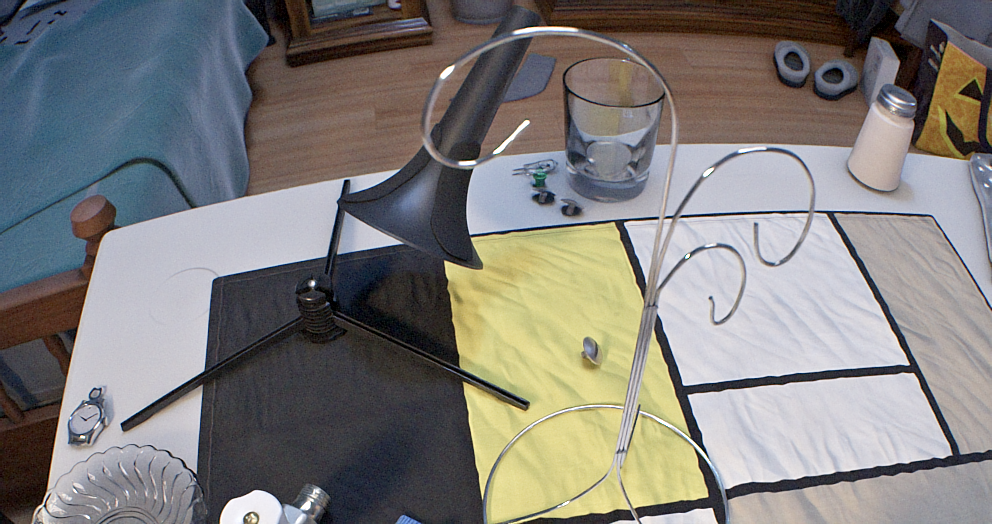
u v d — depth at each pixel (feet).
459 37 6.775
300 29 6.356
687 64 6.428
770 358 1.719
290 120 6.203
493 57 1.399
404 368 1.750
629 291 1.829
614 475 1.597
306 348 1.794
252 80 6.646
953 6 4.708
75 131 3.634
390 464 1.635
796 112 6.049
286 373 1.764
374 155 5.845
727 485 1.568
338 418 1.697
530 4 7.123
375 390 1.726
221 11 4.555
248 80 6.655
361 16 6.452
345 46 6.564
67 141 3.593
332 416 1.700
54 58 4.140
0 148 3.707
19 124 3.817
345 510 1.591
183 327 1.861
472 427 1.667
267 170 5.860
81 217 2.394
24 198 3.370
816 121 5.988
